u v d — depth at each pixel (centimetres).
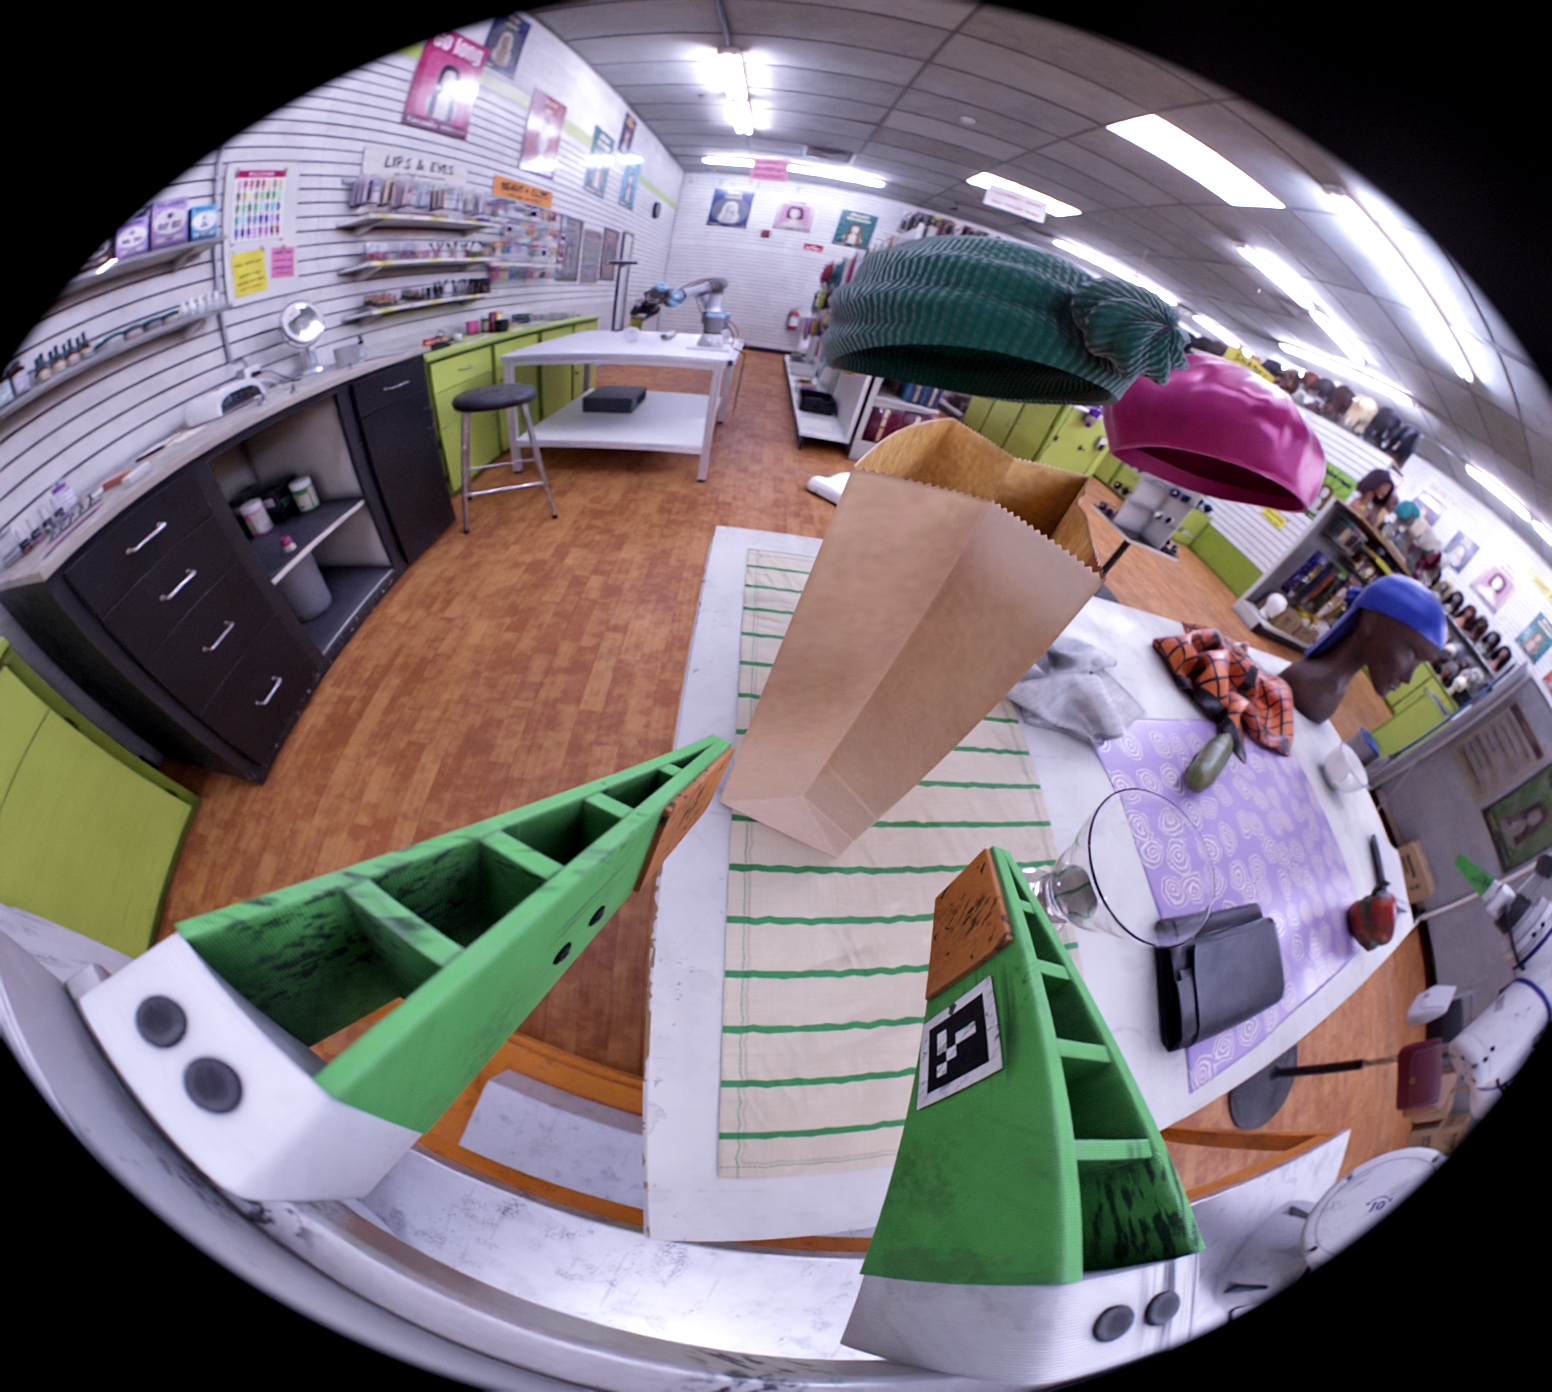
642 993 81.3
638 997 80.6
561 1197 16.1
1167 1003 22.6
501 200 108.9
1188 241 159.1
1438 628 27.7
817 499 229.1
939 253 13.7
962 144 141.1
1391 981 82.7
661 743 121.5
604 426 210.3
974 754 35.9
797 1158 15.8
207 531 55.4
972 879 7.5
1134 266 300.6
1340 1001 21.4
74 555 23.0
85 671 38.5
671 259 462.1
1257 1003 20.3
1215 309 294.2
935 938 7.4
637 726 123.6
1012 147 121.8
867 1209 13.5
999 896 6.4
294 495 98.4
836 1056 20.4
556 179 137.6
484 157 74.5
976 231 381.7
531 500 190.6
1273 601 246.3
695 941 23.9
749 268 484.3
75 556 23.3
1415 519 136.4
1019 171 164.1
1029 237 359.0
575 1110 44.1
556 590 152.6
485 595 145.9
